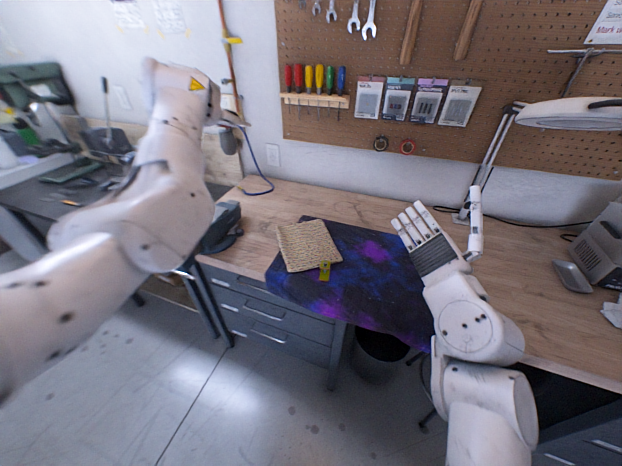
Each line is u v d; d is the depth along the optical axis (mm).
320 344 1068
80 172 1479
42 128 1804
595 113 389
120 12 1065
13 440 1158
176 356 1453
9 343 155
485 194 984
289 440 1149
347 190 1200
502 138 807
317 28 832
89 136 1235
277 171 1281
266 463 1089
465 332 314
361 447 1128
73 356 1458
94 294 209
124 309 1703
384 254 854
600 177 803
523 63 708
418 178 1041
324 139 1060
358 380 1344
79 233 252
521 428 264
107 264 225
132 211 239
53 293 187
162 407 1255
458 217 999
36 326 171
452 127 866
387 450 1119
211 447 1133
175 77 386
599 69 664
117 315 1668
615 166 773
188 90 394
